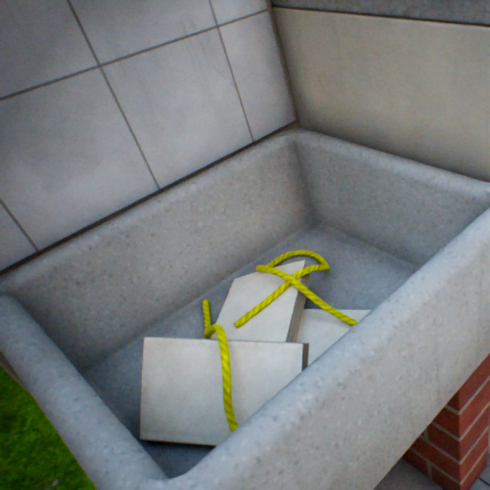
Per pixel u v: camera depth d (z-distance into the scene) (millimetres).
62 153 511
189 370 490
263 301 571
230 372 462
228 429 480
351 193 674
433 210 581
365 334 383
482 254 465
